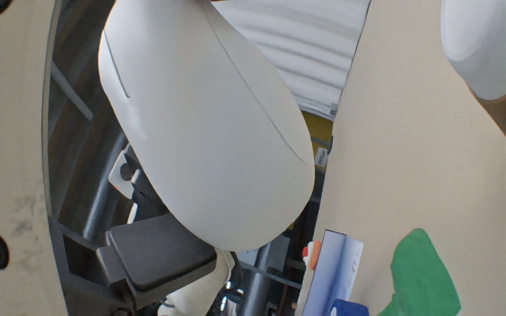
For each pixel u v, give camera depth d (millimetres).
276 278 2864
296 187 73
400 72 318
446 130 167
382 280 241
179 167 65
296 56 974
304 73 1020
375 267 274
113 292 53
